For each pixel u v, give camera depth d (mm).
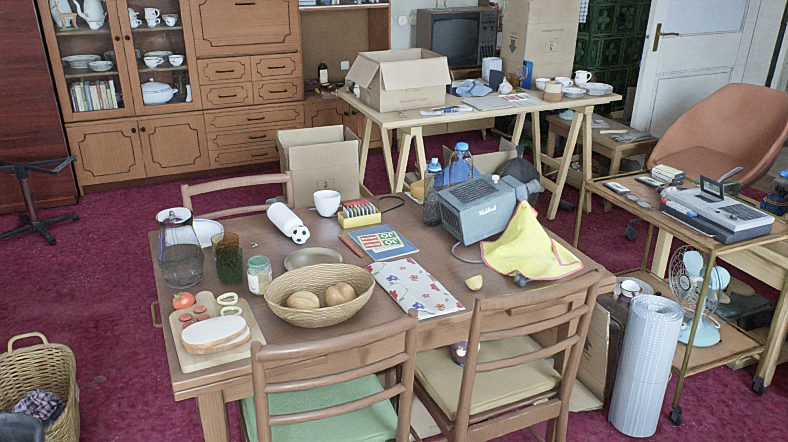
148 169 4274
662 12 3841
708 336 2392
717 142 3488
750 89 3343
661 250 2868
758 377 2435
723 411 2369
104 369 2568
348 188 3330
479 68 4986
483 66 3938
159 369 2570
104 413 2338
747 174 3049
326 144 3181
